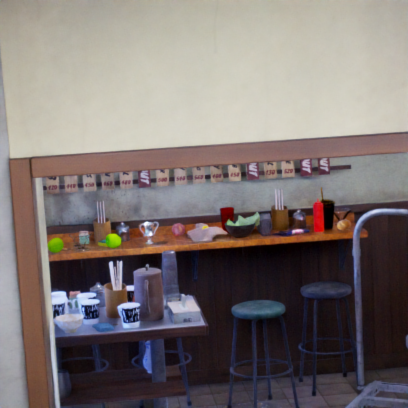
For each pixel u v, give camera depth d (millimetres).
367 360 7276
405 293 7251
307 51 1799
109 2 1756
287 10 1786
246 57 1790
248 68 1793
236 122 1803
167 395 5080
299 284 7168
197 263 6929
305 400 6799
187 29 1774
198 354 7165
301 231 6826
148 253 6691
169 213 7016
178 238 6904
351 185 7112
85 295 5263
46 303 2937
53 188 6886
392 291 7240
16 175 1764
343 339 7117
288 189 7074
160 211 7008
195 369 7177
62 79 1765
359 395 5978
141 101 1783
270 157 1802
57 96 1768
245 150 1796
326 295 6802
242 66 1792
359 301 6051
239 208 7058
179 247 6705
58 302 5179
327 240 7146
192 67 1784
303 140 1804
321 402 6750
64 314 5028
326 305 7207
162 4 1765
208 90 1791
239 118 1803
